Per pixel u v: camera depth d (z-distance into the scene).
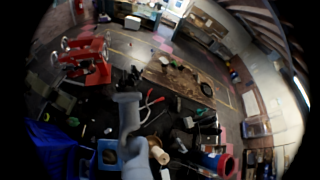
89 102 0.544
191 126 0.738
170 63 1.155
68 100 0.408
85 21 2.011
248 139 2.229
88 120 0.483
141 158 0.154
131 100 0.227
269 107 1.906
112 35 2.113
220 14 3.006
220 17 3.144
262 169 1.045
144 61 2.050
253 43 3.160
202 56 3.727
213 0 2.496
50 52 0.952
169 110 0.806
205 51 4.363
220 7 2.688
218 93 2.705
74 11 1.264
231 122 2.281
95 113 0.532
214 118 0.766
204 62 3.456
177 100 0.819
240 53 4.265
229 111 2.505
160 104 0.800
